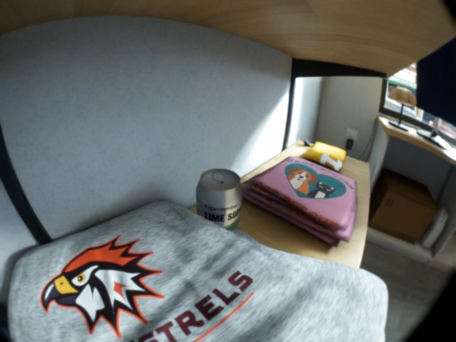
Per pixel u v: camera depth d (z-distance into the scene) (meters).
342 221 0.213
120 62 0.192
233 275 0.096
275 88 0.471
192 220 0.183
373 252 0.456
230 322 0.059
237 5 0.149
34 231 0.141
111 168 0.227
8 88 0.097
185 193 0.345
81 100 0.173
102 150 0.211
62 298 0.064
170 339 0.051
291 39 0.265
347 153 0.886
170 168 0.302
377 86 0.627
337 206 0.248
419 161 0.455
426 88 0.257
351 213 0.224
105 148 0.213
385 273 0.315
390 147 0.629
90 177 0.207
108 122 0.207
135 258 0.124
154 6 0.146
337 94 0.853
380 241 0.469
